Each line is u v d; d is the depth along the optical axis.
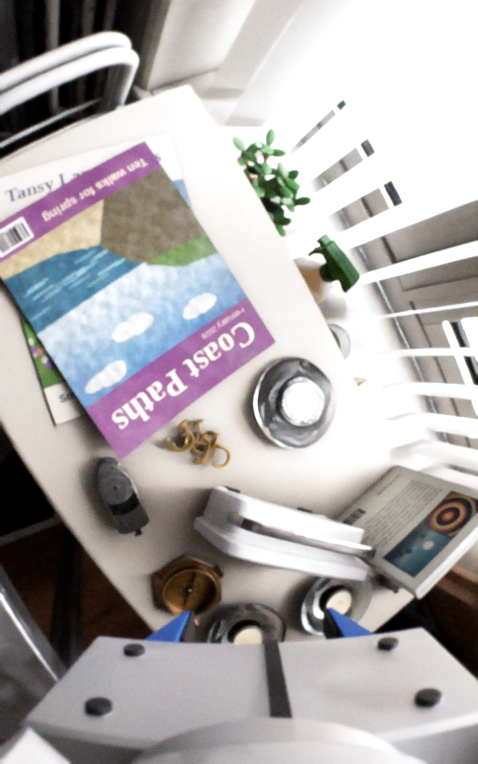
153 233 0.462
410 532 0.440
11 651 0.386
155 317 0.467
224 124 0.823
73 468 0.448
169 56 0.701
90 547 0.454
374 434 0.562
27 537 1.262
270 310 0.514
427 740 0.061
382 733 0.063
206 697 0.082
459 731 0.061
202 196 0.485
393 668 0.090
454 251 0.549
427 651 0.096
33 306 0.426
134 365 0.460
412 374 1.008
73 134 0.436
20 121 0.928
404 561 0.406
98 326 0.448
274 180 0.651
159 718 0.072
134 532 0.470
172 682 0.088
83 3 0.575
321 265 0.706
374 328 0.971
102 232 0.446
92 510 0.455
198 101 0.480
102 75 0.844
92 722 0.067
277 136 0.764
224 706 0.078
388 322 0.983
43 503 1.052
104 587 1.341
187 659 0.102
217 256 0.485
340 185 0.674
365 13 0.403
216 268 0.485
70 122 1.267
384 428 0.985
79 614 0.639
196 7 0.574
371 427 0.561
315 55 0.594
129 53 0.474
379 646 0.103
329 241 0.647
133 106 0.455
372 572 0.571
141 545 0.472
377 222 0.657
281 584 0.527
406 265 0.659
